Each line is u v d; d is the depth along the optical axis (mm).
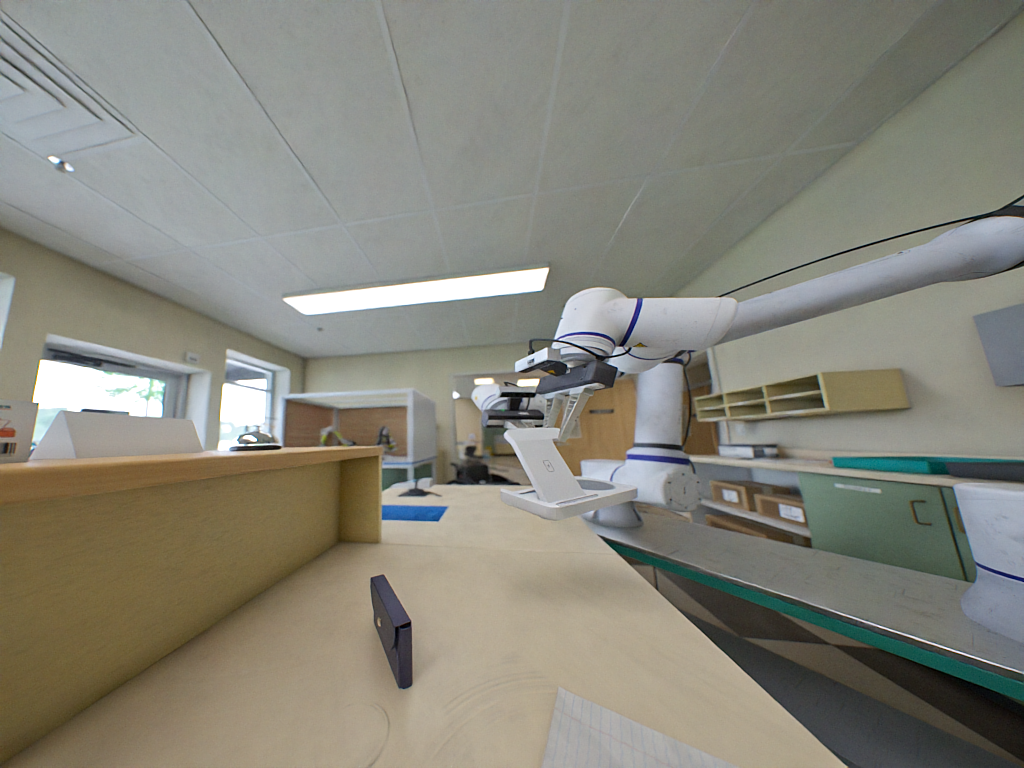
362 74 1015
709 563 621
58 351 2061
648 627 367
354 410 3441
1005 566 394
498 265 2145
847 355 1372
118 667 293
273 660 323
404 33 915
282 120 1155
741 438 1986
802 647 1007
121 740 238
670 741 229
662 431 796
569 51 965
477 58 979
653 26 910
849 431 1381
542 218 1695
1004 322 901
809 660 949
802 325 1561
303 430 2894
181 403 2856
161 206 1560
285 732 242
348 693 279
